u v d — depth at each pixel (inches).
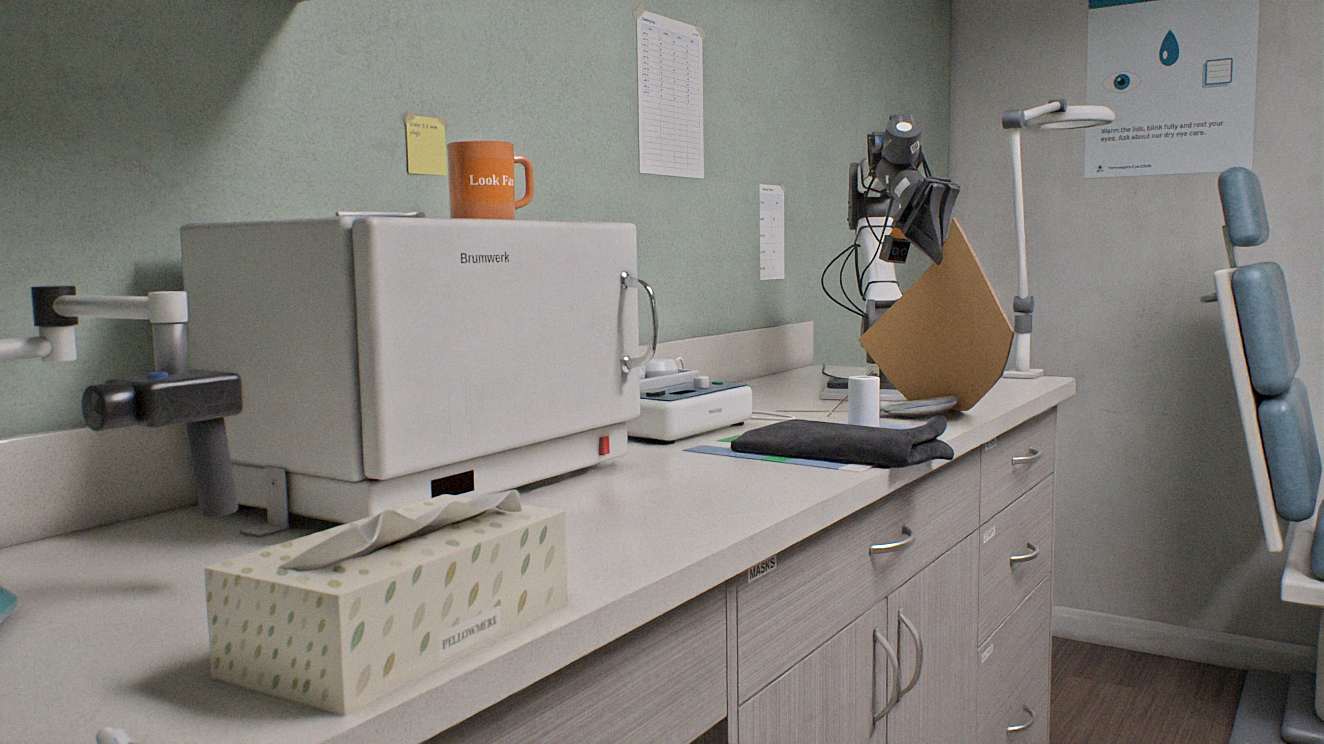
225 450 33.30
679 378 63.53
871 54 105.60
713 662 38.97
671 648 36.49
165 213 44.28
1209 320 113.23
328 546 25.71
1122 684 111.13
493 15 60.17
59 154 40.59
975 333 63.87
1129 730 100.60
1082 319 120.25
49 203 40.36
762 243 88.29
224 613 25.92
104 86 41.91
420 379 39.08
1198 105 111.68
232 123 46.69
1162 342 115.95
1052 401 76.57
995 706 71.26
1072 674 113.93
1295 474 88.06
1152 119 114.21
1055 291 121.55
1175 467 116.51
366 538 26.17
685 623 37.19
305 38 49.67
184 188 44.94
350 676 24.21
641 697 35.06
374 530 26.17
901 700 55.90
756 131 86.56
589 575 34.33
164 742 22.95
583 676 32.32
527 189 51.81
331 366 38.52
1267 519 89.74
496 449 42.78
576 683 32.04
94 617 31.07
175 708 24.68
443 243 39.73
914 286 66.84
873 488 48.64
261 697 25.22
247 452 41.76
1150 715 103.72
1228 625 115.21
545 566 30.53
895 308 67.84
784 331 90.53
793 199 92.71
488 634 28.43
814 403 71.73
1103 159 117.28
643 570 34.77
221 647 26.12
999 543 70.23
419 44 55.61
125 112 42.66
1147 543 118.88
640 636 34.84
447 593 26.95
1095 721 102.61
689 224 78.64
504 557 28.89
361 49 52.44
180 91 44.59
